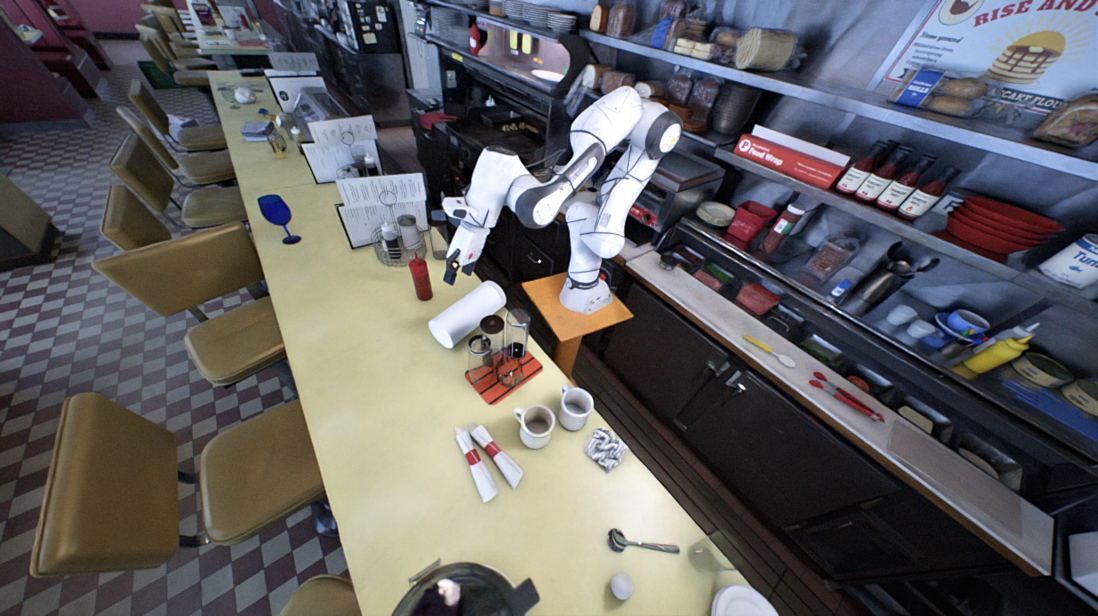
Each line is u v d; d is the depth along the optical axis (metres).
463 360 1.047
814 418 1.197
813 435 1.203
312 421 0.864
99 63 5.338
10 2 3.967
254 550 1.378
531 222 0.746
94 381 1.803
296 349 1.011
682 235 1.770
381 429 0.868
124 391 1.783
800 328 1.398
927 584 1.176
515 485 0.791
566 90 1.967
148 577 1.288
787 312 1.484
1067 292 0.876
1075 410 1.018
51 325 2.016
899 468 1.004
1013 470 1.056
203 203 1.963
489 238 2.652
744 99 1.399
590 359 2.271
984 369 1.074
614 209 0.980
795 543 1.541
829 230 1.509
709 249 1.693
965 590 1.175
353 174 1.756
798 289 1.330
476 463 0.813
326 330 1.073
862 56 1.229
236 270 1.393
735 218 1.524
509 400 0.966
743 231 1.521
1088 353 1.088
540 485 0.813
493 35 2.364
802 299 1.322
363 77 4.372
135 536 0.729
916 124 0.981
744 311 1.435
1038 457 1.072
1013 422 0.998
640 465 0.874
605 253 1.006
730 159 1.405
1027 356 1.109
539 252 2.213
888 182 1.099
